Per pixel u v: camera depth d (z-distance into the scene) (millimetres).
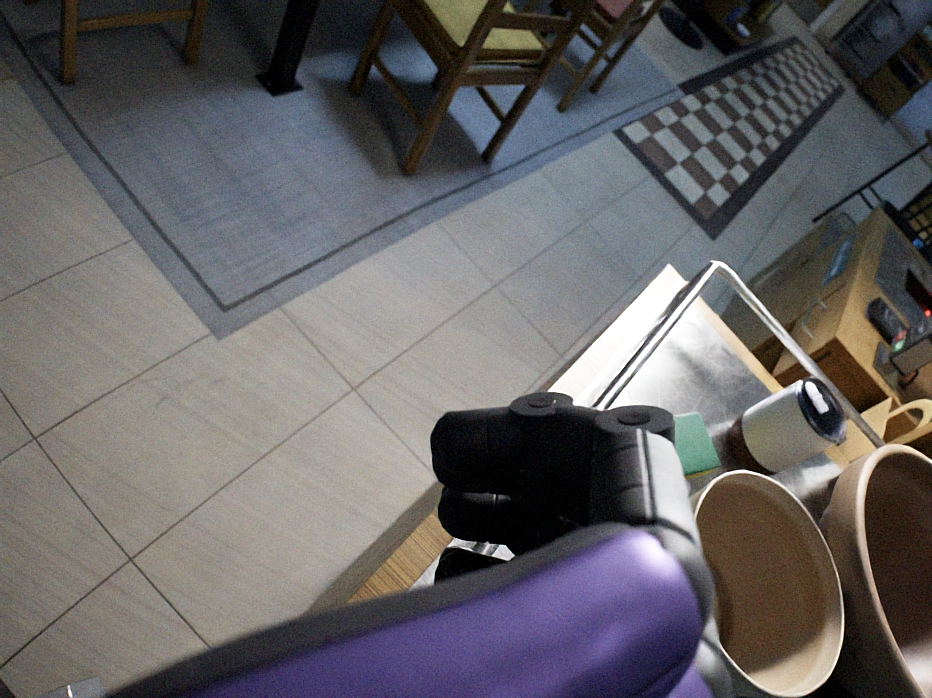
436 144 2140
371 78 2116
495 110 2139
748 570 519
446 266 1894
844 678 505
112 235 1322
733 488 486
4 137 1248
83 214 1299
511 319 1941
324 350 1518
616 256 2430
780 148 4176
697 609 110
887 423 1153
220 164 1588
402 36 2346
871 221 1666
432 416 1607
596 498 149
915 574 646
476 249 2006
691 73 3930
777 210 3591
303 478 1332
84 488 1059
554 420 192
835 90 6096
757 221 3350
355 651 81
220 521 1186
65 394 1112
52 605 932
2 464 981
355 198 1809
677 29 4152
